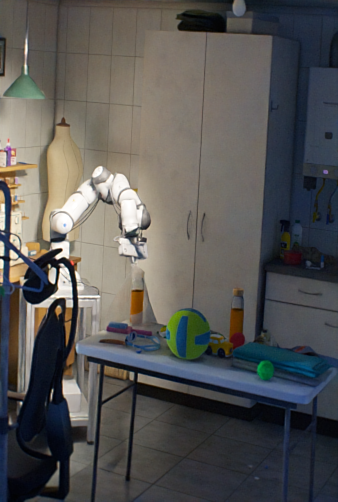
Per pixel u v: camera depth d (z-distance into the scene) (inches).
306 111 233.42
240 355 160.82
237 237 220.32
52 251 138.90
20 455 140.90
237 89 217.18
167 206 228.19
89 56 261.11
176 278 228.71
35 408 142.47
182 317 160.95
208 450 206.36
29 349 197.87
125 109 257.21
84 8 260.58
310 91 224.21
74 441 205.85
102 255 264.57
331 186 232.05
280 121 223.17
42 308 233.69
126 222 186.86
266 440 214.48
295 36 233.04
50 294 138.90
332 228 232.84
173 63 224.21
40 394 143.15
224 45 217.74
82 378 219.25
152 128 228.30
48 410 139.70
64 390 205.99
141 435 212.38
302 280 216.20
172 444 208.38
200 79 221.30
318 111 223.71
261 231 217.72
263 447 210.31
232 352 161.91
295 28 232.86
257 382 153.32
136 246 187.27
